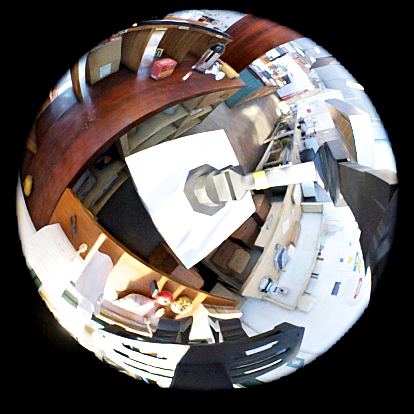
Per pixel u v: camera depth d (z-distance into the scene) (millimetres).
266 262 773
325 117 2076
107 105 244
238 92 1466
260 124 2441
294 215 1097
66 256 124
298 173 207
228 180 364
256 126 2319
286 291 759
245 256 1161
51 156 125
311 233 1018
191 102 664
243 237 1222
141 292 293
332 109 1175
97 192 554
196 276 856
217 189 407
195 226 457
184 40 198
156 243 1199
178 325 60
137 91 303
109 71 164
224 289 889
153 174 376
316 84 2170
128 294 265
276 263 844
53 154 132
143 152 355
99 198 774
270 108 3060
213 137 513
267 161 1754
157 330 50
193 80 446
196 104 674
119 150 532
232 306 521
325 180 154
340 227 725
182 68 403
